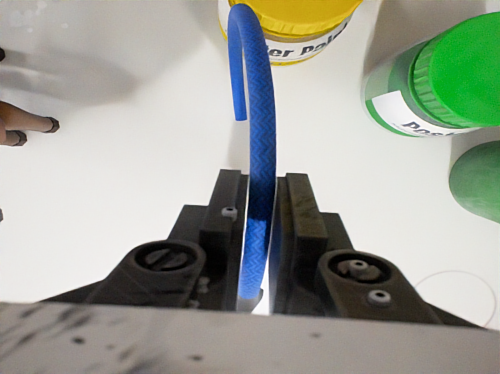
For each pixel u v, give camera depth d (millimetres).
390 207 245
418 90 176
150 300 55
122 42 226
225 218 76
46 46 224
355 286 61
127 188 235
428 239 248
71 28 224
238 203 86
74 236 236
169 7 226
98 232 236
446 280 252
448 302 253
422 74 170
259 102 102
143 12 225
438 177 244
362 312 55
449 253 250
